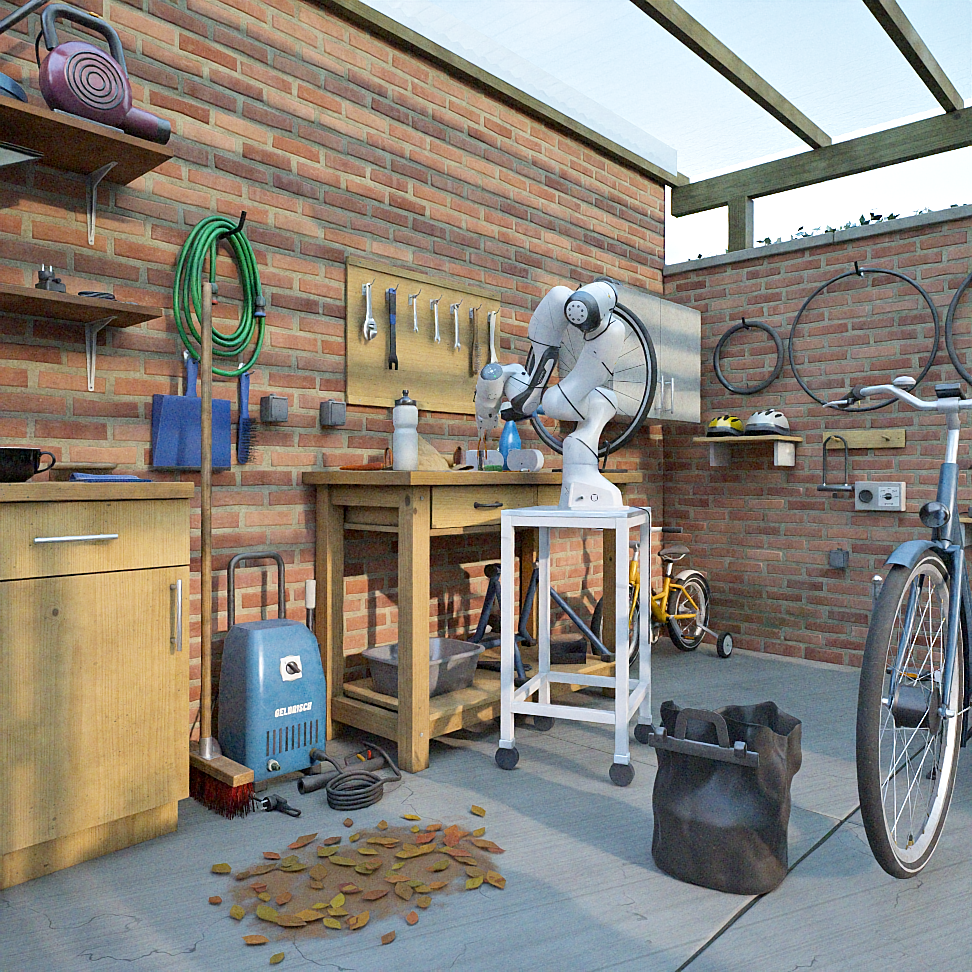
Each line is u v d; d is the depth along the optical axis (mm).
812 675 3528
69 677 1725
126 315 2044
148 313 2034
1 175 2002
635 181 4168
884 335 3611
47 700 1693
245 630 2279
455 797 2180
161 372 2306
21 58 2036
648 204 4264
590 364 2367
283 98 2603
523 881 1730
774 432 3904
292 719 2262
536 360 2451
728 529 4125
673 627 3786
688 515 4282
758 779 1684
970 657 2028
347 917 1587
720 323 4159
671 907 1627
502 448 2985
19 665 1653
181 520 1910
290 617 2627
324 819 2039
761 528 4004
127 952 1469
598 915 1597
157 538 1867
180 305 2351
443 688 2620
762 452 4001
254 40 2527
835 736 2702
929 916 1595
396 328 2936
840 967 1429
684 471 4302
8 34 2014
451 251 3174
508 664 2374
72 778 1730
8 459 1676
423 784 2272
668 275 4362
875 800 1474
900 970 1421
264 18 2551
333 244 2753
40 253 2068
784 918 1587
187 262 2289
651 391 3016
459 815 2065
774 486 3963
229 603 2345
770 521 3971
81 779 1744
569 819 2043
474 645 2795
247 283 2468
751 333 4045
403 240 2987
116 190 2213
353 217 2820
